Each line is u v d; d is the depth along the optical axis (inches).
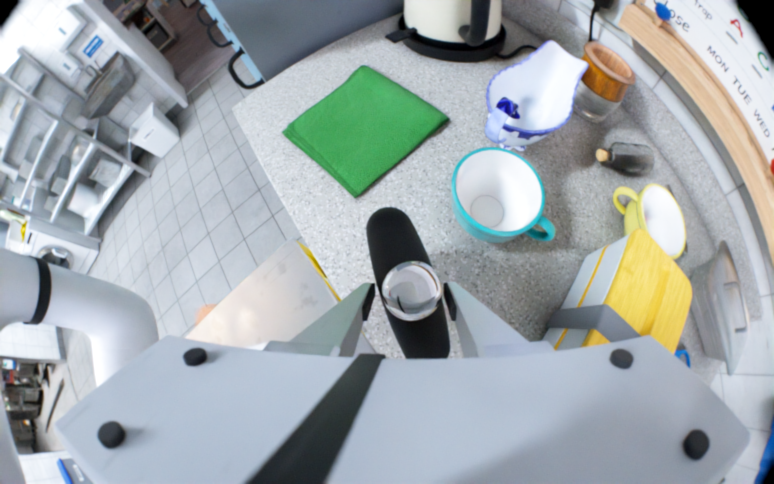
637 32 5.55
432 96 12.82
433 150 12.14
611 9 6.49
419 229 11.50
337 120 13.09
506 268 10.62
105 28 26.19
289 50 14.63
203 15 93.69
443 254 11.14
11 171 24.31
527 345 2.66
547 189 10.94
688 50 3.77
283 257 17.60
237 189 56.51
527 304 10.19
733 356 4.82
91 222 57.02
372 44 14.44
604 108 9.58
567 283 10.03
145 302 8.21
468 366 1.98
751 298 5.04
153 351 2.09
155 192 62.78
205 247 54.99
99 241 63.96
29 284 2.78
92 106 35.49
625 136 10.68
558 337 8.29
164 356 2.03
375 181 12.26
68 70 24.61
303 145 13.06
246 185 56.26
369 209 12.03
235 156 58.86
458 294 4.77
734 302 5.44
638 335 5.79
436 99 12.74
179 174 61.90
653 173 9.99
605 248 8.33
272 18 11.73
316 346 2.93
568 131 11.30
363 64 14.08
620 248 7.05
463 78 12.82
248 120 14.56
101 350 6.03
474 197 11.11
